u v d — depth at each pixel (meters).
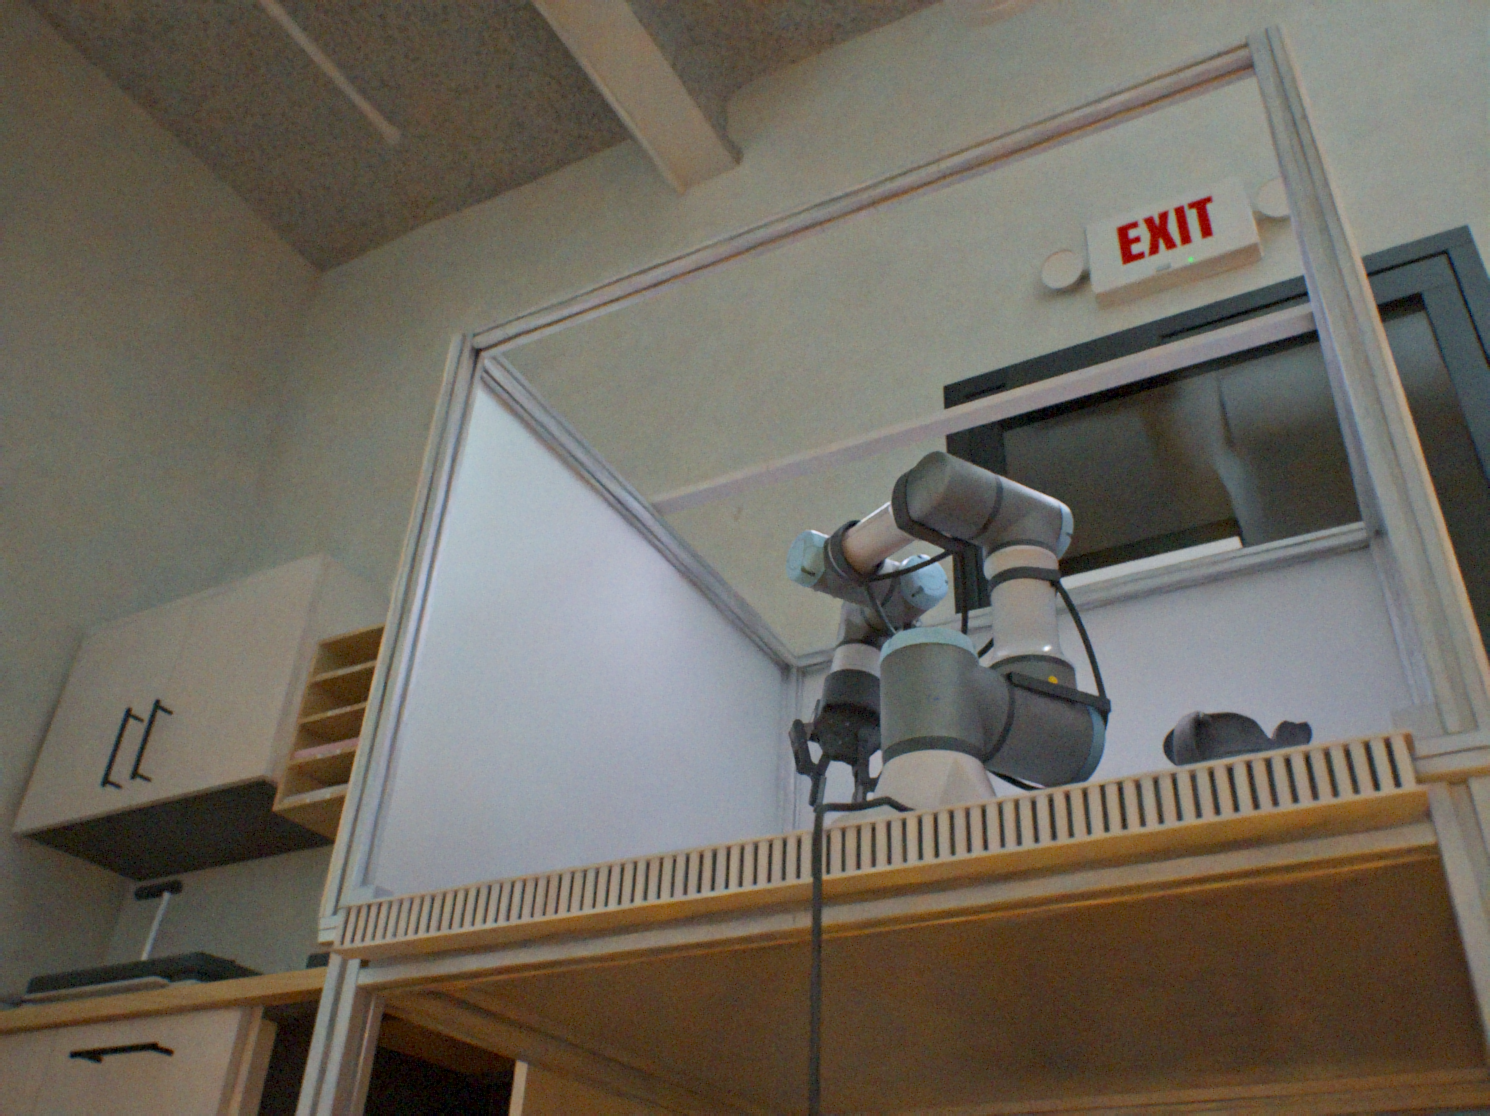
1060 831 0.902
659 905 1.031
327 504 3.566
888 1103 1.760
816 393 2.850
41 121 3.431
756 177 3.383
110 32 3.542
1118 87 1.313
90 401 3.365
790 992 1.309
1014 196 2.870
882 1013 1.366
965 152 1.374
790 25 3.474
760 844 1.013
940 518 1.284
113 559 3.314
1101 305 2.563
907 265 2.923
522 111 3.739
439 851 1.409
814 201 1.453
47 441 3.223
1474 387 2.105
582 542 1.820
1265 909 1.057
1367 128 2.487
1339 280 1.073
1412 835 0.829
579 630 1.761
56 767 2.919
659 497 1.961
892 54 3.375
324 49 3.581
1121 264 2.545
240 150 3.870
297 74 3.656
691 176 3.477
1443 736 0.844
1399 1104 1.512
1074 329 2.585
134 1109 1.879
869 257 3.000
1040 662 1.208
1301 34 2.701
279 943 2.777
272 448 3.869
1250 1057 1.483
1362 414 0.991
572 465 1.840
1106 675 2.041
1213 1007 1.309
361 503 3.488
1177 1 2.944
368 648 2.753
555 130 3.780
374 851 1.281
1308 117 1.172
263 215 4.091
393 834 1.352
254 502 3.759
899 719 1.122
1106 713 1.215
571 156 3.855
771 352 2.994
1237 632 1.973
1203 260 2.455
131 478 3.423
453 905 1.133
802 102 3.460
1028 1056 1.508
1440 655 0.870
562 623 1.728
